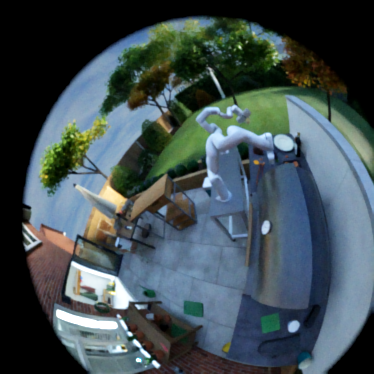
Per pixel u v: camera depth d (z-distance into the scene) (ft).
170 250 7.721
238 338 1.657
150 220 10.806
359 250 0.487
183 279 6.246
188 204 7.498
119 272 10.523
